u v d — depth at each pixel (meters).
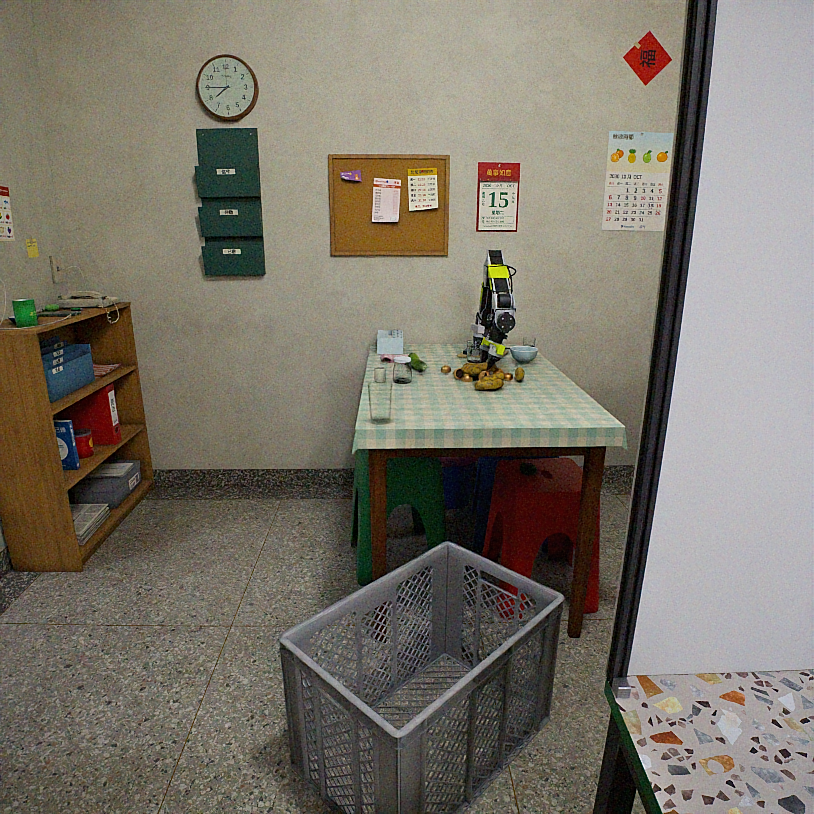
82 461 2.320
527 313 2.710
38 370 1.929
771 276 0.583
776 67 0.523
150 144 2.433
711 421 0.632
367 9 2.305
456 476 2.645
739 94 0.531
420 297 2.672
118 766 1.365
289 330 2.699
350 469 2.919
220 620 1.920
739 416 0.630
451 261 2.627
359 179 2.493
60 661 1.708
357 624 1.442
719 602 0.704
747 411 0.628
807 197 0.559
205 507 2.710
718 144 0.545
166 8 2.275
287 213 2.541
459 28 2.337
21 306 1.903
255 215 2.486
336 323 2.696
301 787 1.328
